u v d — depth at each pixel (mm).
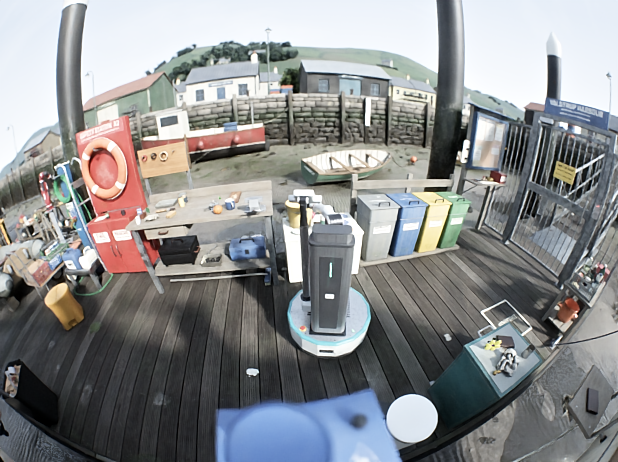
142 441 709
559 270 2064
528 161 2178
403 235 2403
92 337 1302
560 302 1471
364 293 2109
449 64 2111
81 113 1569
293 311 1589
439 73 2304
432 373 1290
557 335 1235
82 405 712
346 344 1369
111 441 598
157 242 2236
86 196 1932
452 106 2368
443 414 969
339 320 1321
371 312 1879
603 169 1053
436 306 1880
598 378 267
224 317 1803
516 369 693
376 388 1248
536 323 1449
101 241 1754
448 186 2695
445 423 928
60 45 825
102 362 1126
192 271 1962
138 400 968
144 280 2137
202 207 1872
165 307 1826
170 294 1991
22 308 1150
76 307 1397
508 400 960
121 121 1511
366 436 273
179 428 885
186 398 1095
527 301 1727
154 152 1790
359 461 231
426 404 786
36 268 1328
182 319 1731
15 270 1182
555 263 2216
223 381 1267
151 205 1977
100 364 1102
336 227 1086
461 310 1795
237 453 169
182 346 1477
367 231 2289
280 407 233
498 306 1759
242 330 1694
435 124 2670
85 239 1893
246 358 1461
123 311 1681
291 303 1662
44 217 2508
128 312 1684
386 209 2175
